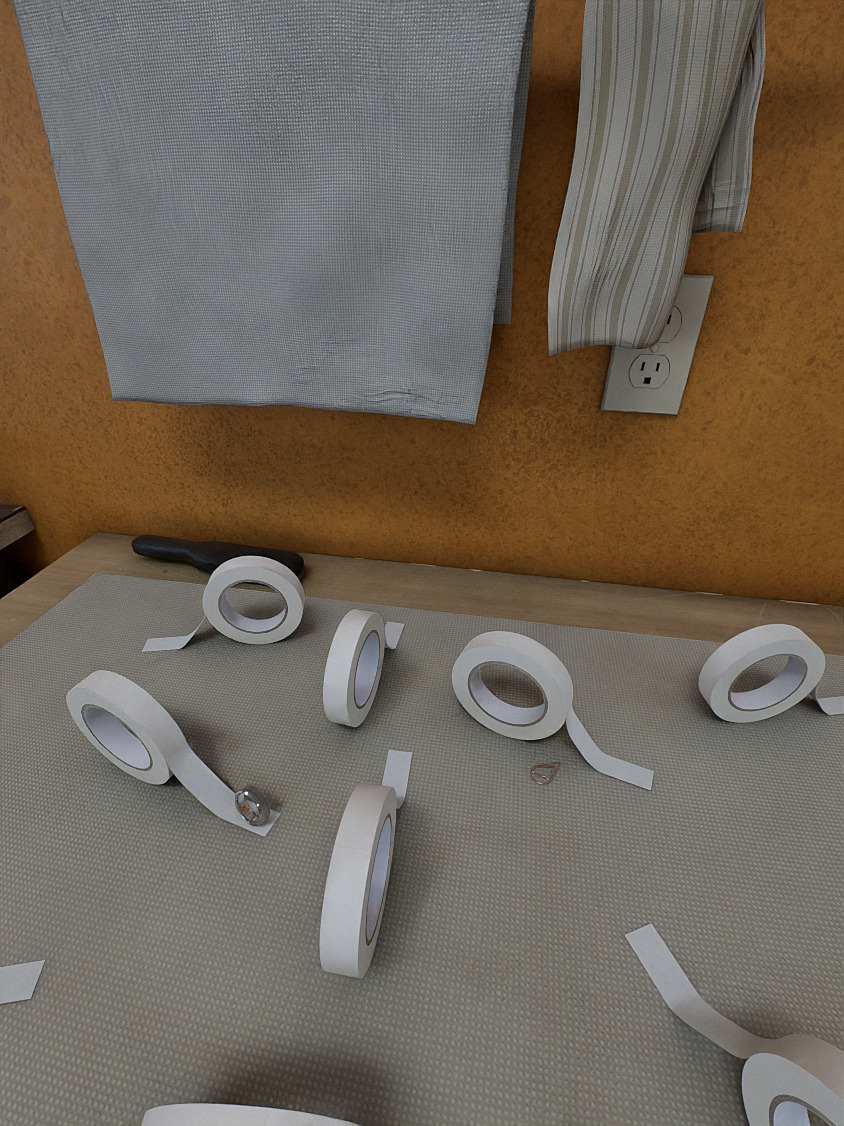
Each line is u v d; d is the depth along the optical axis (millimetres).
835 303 398
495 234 341
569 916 267
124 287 400
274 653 441
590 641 456
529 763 349
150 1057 216
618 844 300
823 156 352
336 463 556
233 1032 225
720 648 353
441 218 339
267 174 345
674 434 476
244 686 408
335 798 326
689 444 479
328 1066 216
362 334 397
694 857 293
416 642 454
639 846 299
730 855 294
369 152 329
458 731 372
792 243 383
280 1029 226
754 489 490
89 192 365
